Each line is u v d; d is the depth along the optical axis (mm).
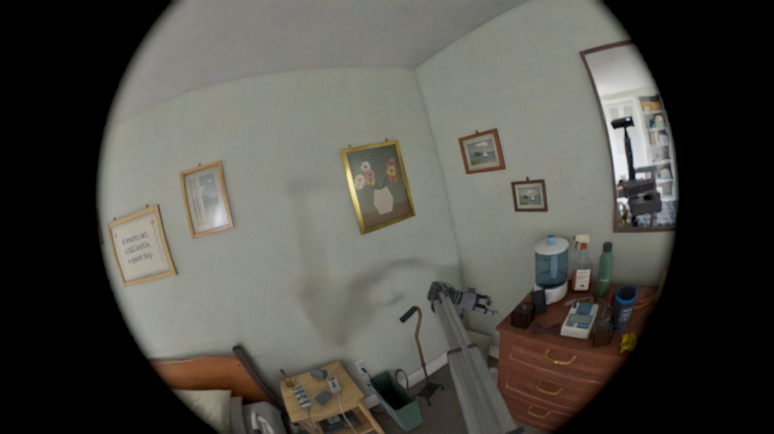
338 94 1249
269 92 1056
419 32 1022
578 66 644
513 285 1254
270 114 1063
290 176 1113
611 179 661
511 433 183
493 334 1454
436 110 1478
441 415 1024
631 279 574
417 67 1496
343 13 747
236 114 972
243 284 959
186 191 832
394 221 1366
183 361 621
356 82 1305
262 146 1044
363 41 1023
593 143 706
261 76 1029
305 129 1156
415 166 1482
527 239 1127
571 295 776
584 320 541
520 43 842
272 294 1029
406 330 1403
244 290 958
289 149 1113
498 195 1244
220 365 740
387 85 1410
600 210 733
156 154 737
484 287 1473
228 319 891
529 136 989
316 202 1174
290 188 1111
